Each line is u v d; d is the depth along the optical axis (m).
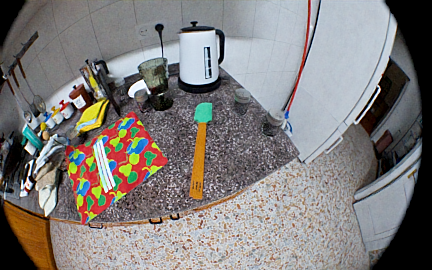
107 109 0.401
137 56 0.459
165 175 0.247
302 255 0.471
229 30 0.506
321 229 0.584
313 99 0.828
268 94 0.995
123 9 0.274
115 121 0.355
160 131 0.325
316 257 0.386
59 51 0.219
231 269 0.535
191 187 0.227
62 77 0.308
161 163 0.262
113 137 0.310
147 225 0.788
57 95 0.339
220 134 0.316
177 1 0.335
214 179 0.242
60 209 0.132
